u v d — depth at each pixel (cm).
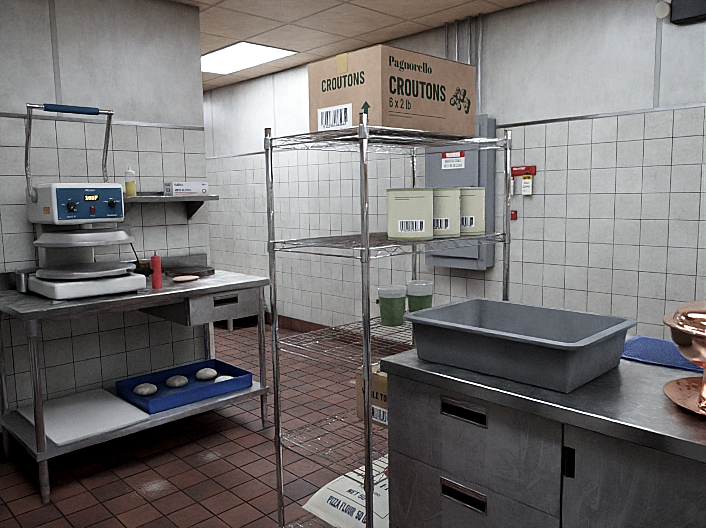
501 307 186.7
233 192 659.5
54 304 269.0
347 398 399.5
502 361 149.1
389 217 201.5
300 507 261.3
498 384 146.6
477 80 415.4
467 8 391.9
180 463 306.4
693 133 319.9
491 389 144.1
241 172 644.0
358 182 512.6
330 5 380.6
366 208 169.6
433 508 165.0
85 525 249.9
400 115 186.6
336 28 433.7
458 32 423.4
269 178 202.1
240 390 344.3
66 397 332.6
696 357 122.4
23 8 310.4
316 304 570.8
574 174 370.7
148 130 362.2
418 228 196.8
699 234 322.5
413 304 238.6
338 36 455.7
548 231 387.1
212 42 466.9
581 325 168.1
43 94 320.0
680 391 137.3
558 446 135.1
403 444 171.2
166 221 374.8
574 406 130.8
